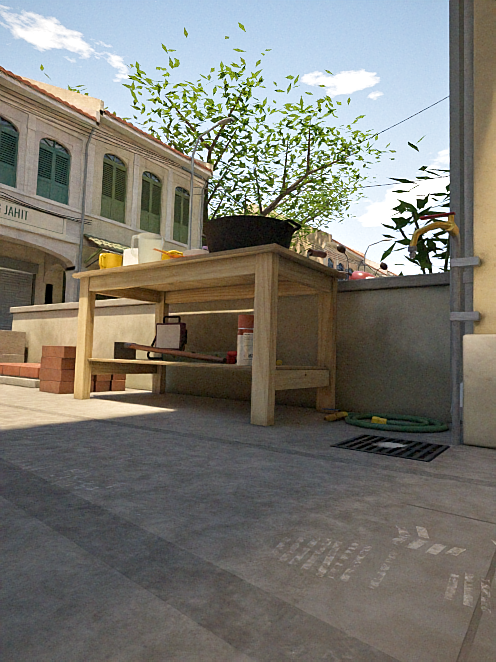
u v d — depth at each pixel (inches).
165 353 78.35
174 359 84.00
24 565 18.37
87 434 47.89
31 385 103.84
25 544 20.35
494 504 28.49
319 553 20.44
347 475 34.45
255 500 27.70
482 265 49.96
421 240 95.97
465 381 49.27
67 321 130.25
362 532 23.11
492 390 47.63
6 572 17.75
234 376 91.96
